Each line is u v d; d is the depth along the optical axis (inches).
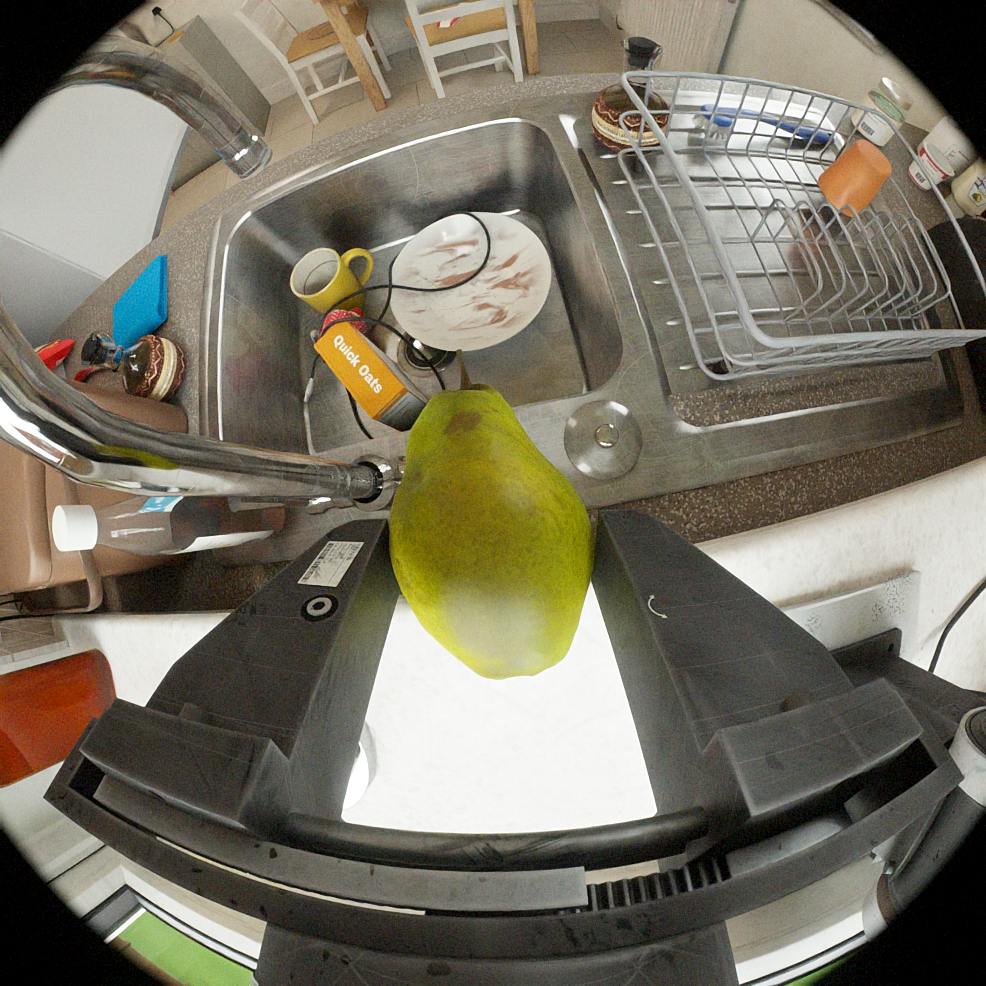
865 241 10.43
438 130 14.27
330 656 2.53
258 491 5.93
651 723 2.45
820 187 10.69
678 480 12.40
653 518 3.98
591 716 7.09
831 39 12.20
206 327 15.70
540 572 3.32
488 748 7.38
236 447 5.37
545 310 20.09
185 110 3.84
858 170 8.29
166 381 14.73
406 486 3.97
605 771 6.98
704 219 8.01
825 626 6.04
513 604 3.29
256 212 15.98
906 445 10.88
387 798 7.69
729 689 2.01
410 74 54.78
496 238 19.66
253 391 17.74
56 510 6.12
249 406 17.35
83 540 6.54
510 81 51.34
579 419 12.75
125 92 17.45
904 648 5.57
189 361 15.95
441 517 3.43
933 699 3.54
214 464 4.75
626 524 3.90
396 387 14.96
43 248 15.25
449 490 3.51
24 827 4.15
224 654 2.44
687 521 12.46
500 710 7.37
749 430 12.09
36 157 11.04
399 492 4.01
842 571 6.33
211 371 15.53
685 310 11.77
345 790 2.34
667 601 2.83
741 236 12.28
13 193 10.36
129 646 9.18
